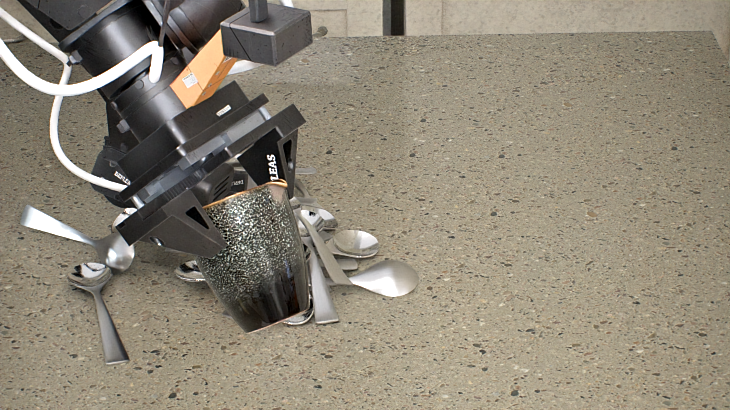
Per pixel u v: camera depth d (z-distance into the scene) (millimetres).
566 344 1718
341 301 1795
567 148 2106
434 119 2183
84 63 1182
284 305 1181
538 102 2225
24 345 1727
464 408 1622
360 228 1934
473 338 1730
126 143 1685
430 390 1649
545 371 1676
